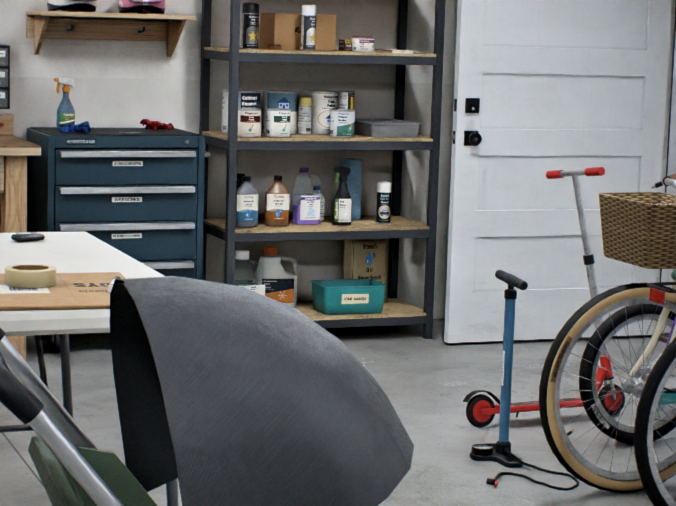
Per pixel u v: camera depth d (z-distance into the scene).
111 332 2.312
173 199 7.137
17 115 7.305
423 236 7.606
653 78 7.696
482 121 7.448
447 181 8.126
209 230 7.500
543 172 7.586
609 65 7.609
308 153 7.836
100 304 3.350
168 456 2.398
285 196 7.425
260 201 7.781
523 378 6.898
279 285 7.650
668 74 7.784
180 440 1.944
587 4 7.542
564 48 7.520
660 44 7.683
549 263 7.663
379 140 7.460
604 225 5.223
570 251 7.691
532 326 7.665
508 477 5.392
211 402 1.965
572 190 7.650
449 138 8.097
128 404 2.366
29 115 7.324
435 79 7.517
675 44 7.761
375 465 2.057
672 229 5.010
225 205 7.720
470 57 7.370
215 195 7.695
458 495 5.171
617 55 7.616
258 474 1.970
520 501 5.126
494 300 7.580
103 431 5.816
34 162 7.161
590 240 7.718
